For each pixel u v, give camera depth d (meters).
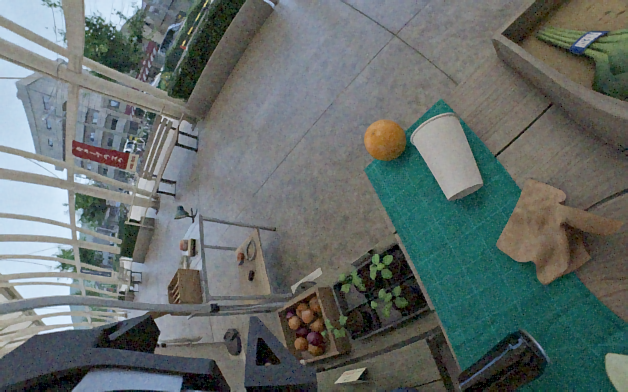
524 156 0.320
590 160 0.245
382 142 0.436
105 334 0.079
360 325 0.809
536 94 0.310
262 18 3.284
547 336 0.240
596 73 0.240
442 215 0.405
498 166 0.349
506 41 0.299
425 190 0.436
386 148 0.439
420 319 0.731
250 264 1.813
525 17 0.292
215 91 3.990
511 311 0.288
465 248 0.365
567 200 0.261
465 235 0.369
